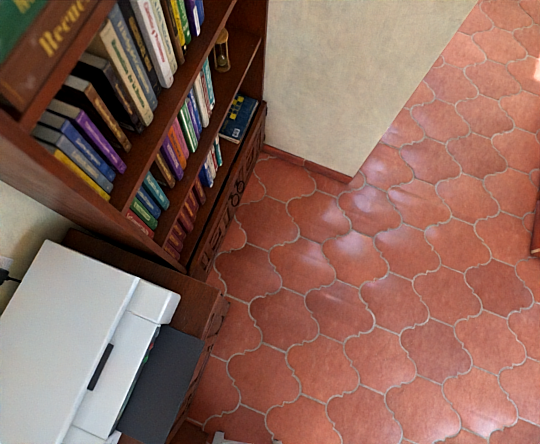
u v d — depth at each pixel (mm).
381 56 1051
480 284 1733
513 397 1589
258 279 1695
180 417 1245
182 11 663
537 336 1672
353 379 1583
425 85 2063
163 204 906
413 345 1636
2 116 314
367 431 1524
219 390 1547
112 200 630
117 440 807
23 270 857
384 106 1238
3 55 307
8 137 327
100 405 732
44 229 878
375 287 1707
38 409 697
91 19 391
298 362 1594
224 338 1610
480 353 1638
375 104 1246
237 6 1052
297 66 1224
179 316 912
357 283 1709
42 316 747
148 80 629
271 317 1646
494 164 1930
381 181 1872
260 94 1403
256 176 1854
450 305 1697
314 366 1592
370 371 1595
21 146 346
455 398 1577
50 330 740
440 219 1823
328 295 1686
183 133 901
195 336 900
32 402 700
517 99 2061
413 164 1909
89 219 718
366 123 1360
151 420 786
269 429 1512
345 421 1532
